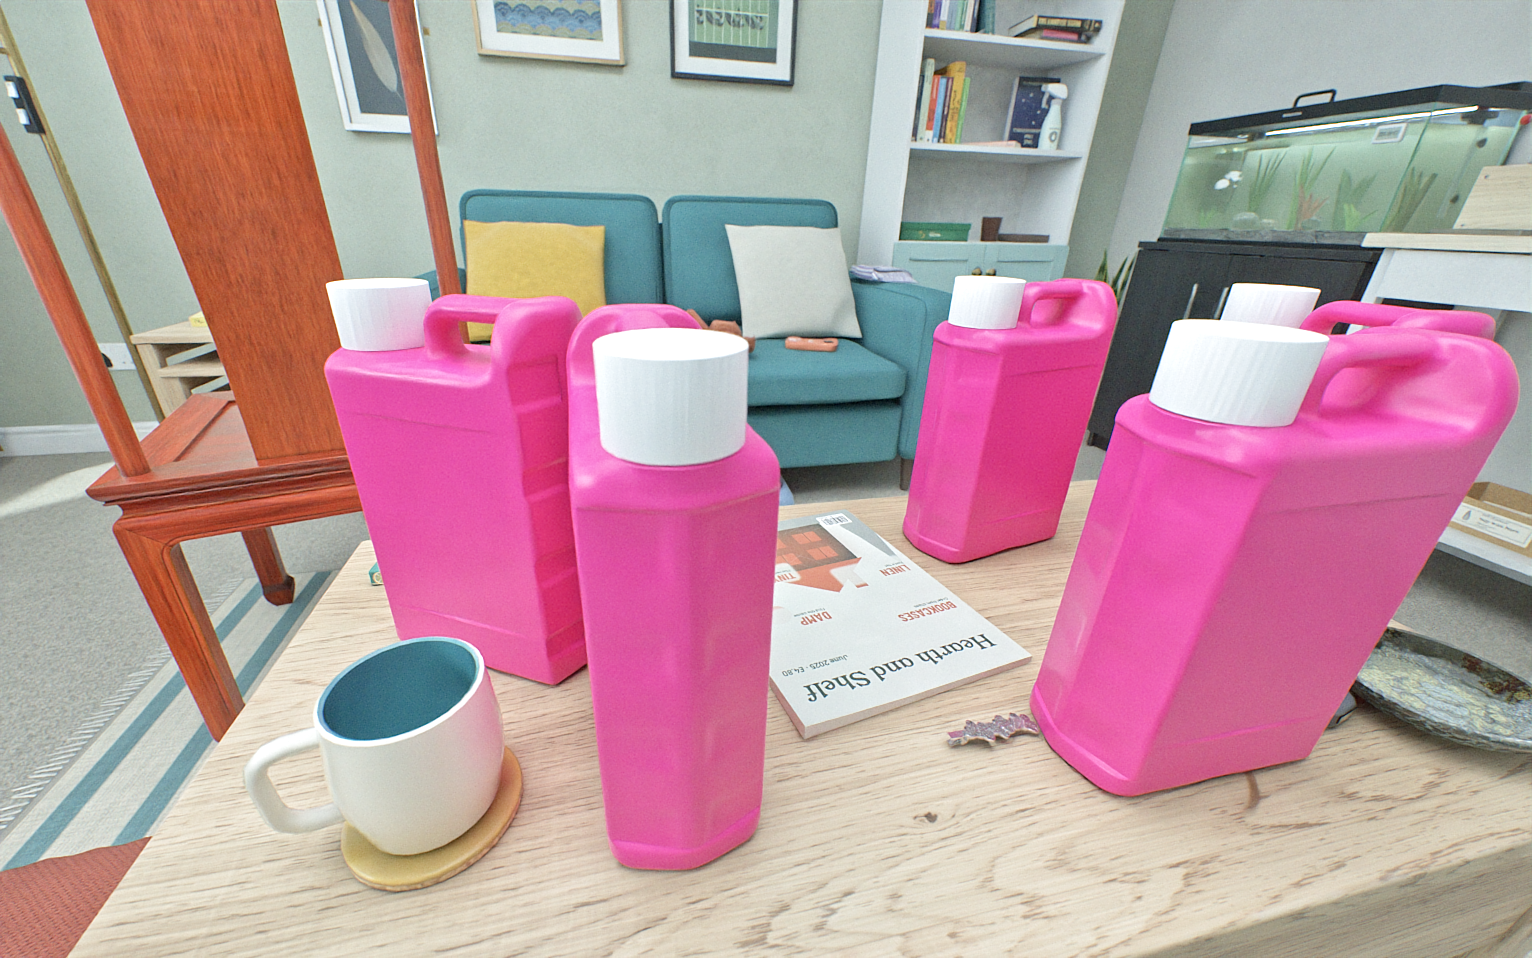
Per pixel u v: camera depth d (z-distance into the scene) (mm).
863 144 2143
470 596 425
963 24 1842
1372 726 421
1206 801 363
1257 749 368
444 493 392
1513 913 434
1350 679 357
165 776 861
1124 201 2445
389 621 504
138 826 791
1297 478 272
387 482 404
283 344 760
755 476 235
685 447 215
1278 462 265
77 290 1811
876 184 2094
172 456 801
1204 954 330
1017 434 566
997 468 572
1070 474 627
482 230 1691
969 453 560
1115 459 341
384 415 379
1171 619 313
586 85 1885
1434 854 335
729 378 215
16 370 1860
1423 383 305
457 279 828
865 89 2070
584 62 1840
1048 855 330
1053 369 549
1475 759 397
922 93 1899
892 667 456
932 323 1555
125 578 1318
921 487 616
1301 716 364
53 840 771
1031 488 609
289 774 366
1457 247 1152
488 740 315
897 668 455
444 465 382
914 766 382
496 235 1643
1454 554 1547
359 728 332
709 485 225
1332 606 324
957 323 534
